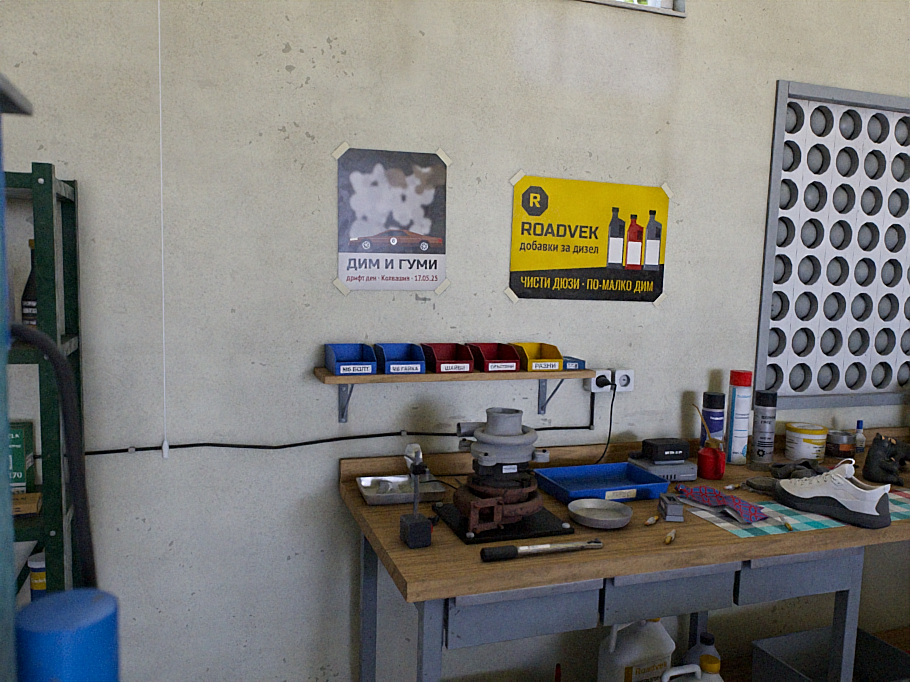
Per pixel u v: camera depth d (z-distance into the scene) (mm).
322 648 2044
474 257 2058
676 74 2202
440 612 1434
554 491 1875
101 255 1749
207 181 1807
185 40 1754
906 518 1797
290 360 1924
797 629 2622
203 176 1802
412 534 1509
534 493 1691
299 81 1850
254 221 1854
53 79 1674
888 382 2678
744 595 1669
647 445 2067
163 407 1834
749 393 2253
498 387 2128
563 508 1801
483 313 2086
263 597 1973
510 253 2092
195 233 1811
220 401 1877
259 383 1904
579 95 2106
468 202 2034
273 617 1988
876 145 2523
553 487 1878
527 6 2024
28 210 1688
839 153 2498
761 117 2319
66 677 533
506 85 2031
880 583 2732
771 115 2331
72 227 1706
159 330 1810
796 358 2516
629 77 2151
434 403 2069
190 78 1768
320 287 1927
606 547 1552
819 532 1683
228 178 1822
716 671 1814
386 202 1954
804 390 2545
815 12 2341
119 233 1756
